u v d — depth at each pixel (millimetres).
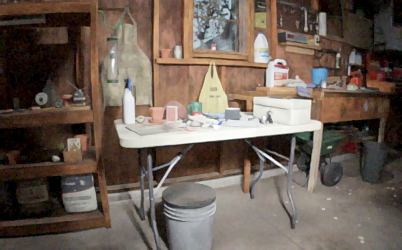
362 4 2888
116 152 2033
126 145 1036
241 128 1244
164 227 1629
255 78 2413
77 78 1728
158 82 1975
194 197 1304
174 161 1387
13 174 1278
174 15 1998
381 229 1440
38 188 1460
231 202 1997
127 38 1859
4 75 1528
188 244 1271
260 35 2233
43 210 1479
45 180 1492
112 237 1479
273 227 1609
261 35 2233
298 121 1354
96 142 1450
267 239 1476
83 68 1808
